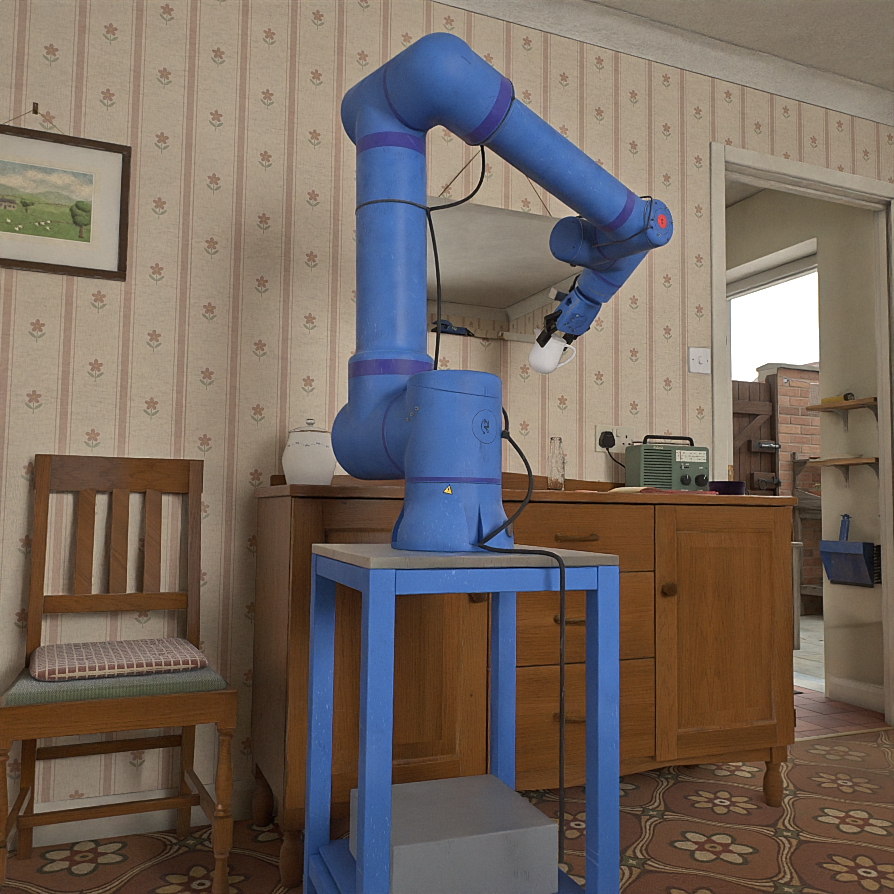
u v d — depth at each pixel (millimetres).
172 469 1998
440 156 2379
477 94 1364
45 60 1982
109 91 2035
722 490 2211
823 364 3596
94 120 2018
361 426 1400
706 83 2785
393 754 1751
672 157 2710
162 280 2058
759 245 3984
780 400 6396
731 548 2132
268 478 2131
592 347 2543
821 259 3629
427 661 1788
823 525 3561
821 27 2636
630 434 2568
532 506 1910
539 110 2520
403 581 1084
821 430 3591
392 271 1414
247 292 2138
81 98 2009
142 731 1977
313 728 1376
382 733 1060
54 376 1949
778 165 2872
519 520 1895
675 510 2069
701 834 1992
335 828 1996
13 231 1924
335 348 2222
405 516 1272
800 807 2185
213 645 2053
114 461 1956
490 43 2466
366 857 1043
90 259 1986
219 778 1566
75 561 1866
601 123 2607
